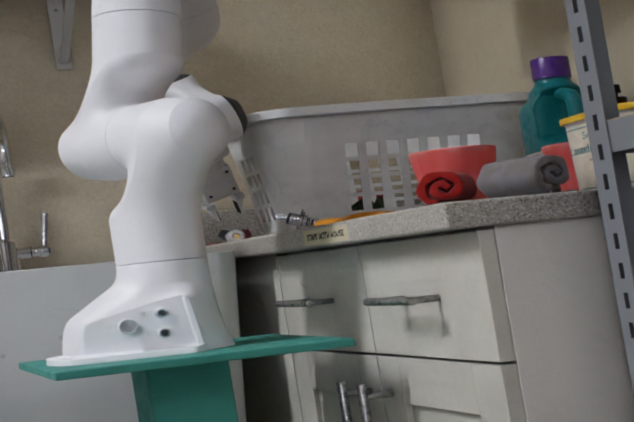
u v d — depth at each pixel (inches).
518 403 57.12
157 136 66.60
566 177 60.10
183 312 67.56
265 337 74.83
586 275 58.48
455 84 112.31
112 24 69.27
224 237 96.30
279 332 85.12
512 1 101.45
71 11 99.89
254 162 100.32
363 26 112.50
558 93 84.05
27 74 104.12
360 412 68.22
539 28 98.34
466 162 68.91
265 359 88.80
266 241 79.70
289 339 70.19
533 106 84.59
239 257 85.64
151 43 69.11
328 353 77.09
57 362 66.60
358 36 112.29
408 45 113.53
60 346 79.85
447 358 63.78
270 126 89.34
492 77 106.11
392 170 112.17
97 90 69.84
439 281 61.53
